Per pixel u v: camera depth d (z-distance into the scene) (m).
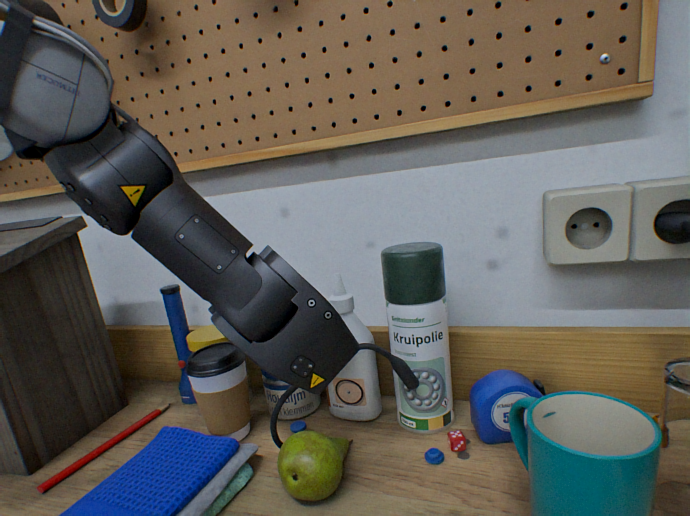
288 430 0.492
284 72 0.468
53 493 0.436
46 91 0.274
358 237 0.520
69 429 0.520
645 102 0.386
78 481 0.450
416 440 0.443
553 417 0.325
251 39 0.470
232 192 0.562
